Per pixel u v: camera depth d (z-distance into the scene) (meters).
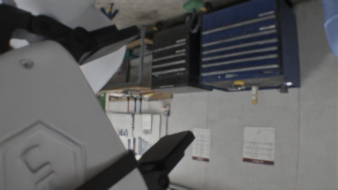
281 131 2.510
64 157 0.094
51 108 0.095
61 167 0.092
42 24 0.120
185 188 3.372
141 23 3.428
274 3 2.062
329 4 1.212
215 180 3.067
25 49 0.095
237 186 2.826
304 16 2.391
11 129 0.081
